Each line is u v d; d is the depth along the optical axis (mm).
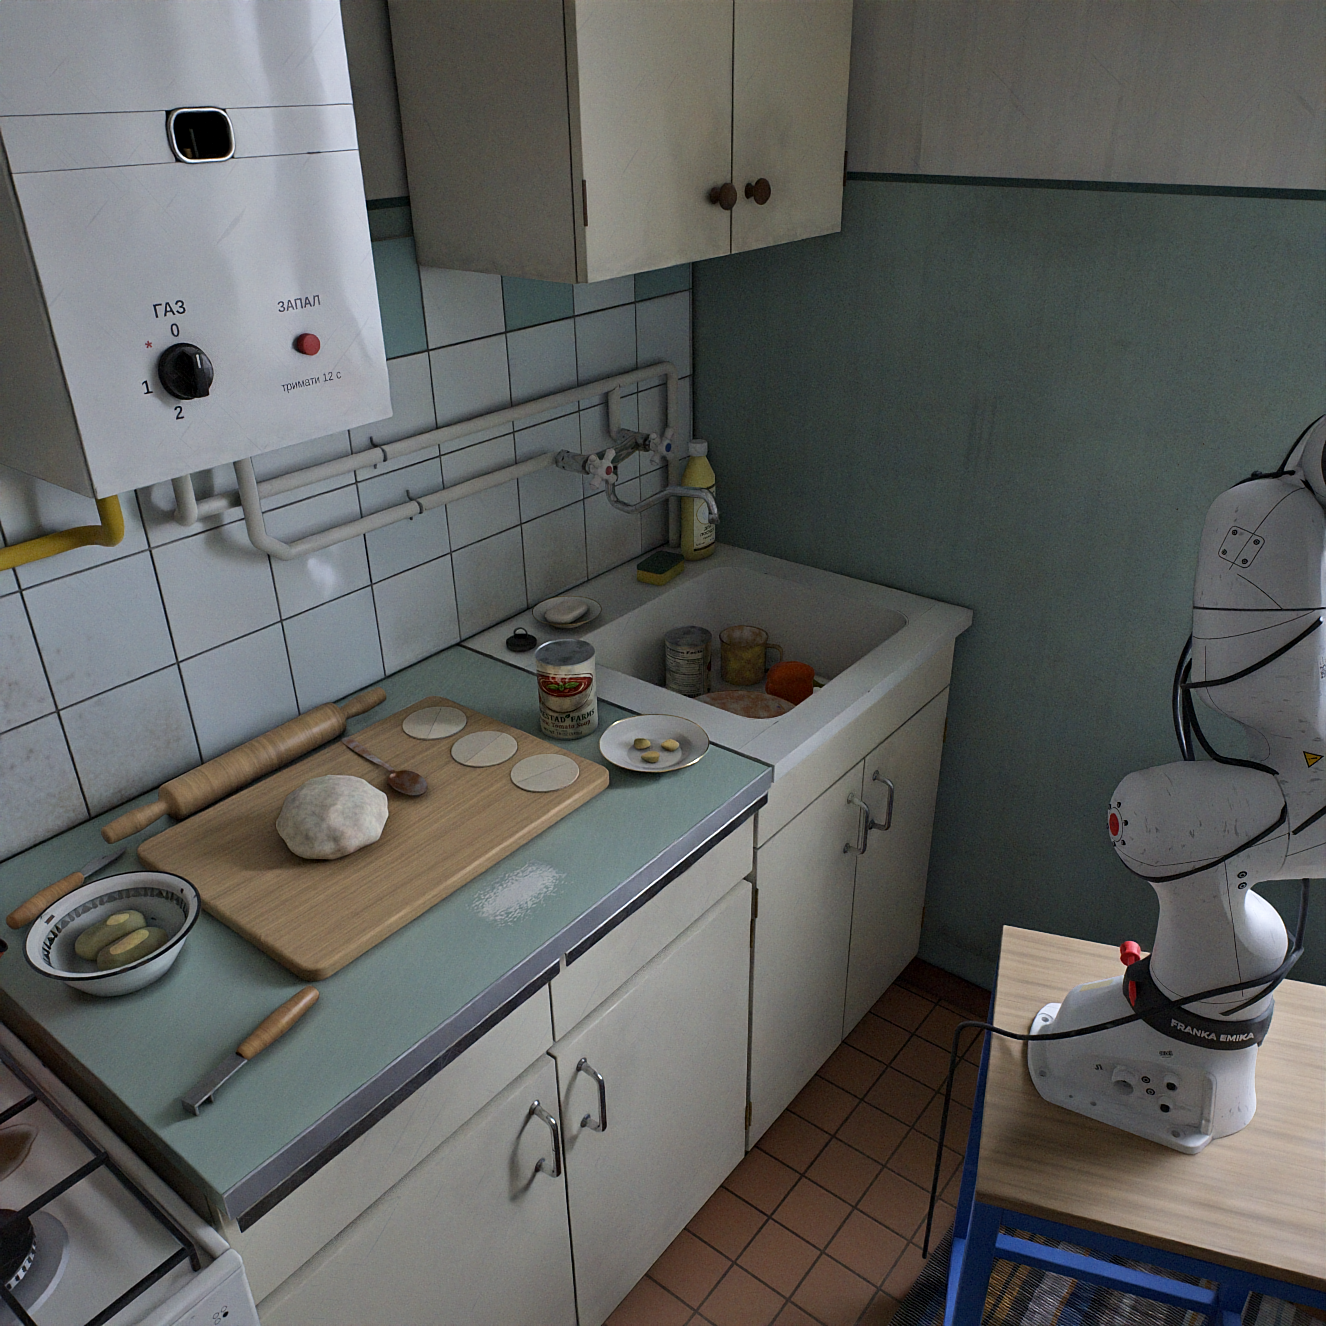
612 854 1299
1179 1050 1094
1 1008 1163
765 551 2132
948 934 2211
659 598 1940
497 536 1793
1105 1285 1593
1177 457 1605
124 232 1003
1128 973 1137
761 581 2030
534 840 1325
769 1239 1798
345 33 1358
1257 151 1407
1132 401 1614
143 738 1402
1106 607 1755
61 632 1283
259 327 1132
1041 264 1621
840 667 1980
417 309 1547
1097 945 1364
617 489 1997
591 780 1400
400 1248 1156
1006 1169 1088
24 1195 955
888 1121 1997
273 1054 1040
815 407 1945
